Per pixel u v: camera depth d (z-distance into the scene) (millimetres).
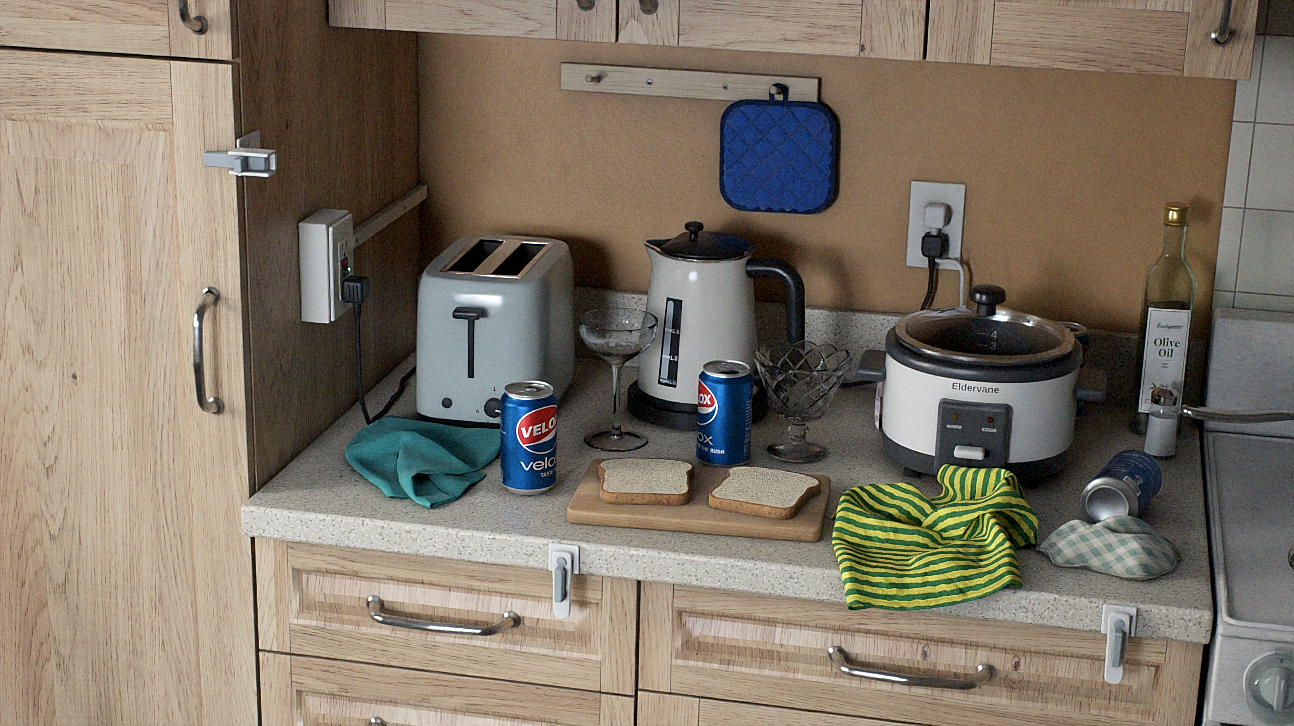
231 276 2272
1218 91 2569
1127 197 2633
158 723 2472
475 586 2323
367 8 2430
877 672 2199
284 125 2350
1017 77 2618
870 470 2466
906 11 2294
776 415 2645
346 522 2293
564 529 2273
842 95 2674
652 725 2325
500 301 2500
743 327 2582
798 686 2271
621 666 2311
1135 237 2646
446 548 2275
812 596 2197
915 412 2405
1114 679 2137
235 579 2387
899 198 2698
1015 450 2383
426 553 2283
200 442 2343
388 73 2675
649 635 2292
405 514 2303
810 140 2675
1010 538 2267
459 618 2340
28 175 2291
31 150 2283
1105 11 2248
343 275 2453
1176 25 2236
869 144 2685
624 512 2281
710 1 2339
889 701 2252
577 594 2297
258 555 2371
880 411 2594
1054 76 2608
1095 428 2625
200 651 2427
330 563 2354
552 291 2566
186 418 2339
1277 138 2562
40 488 2409
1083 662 2198
